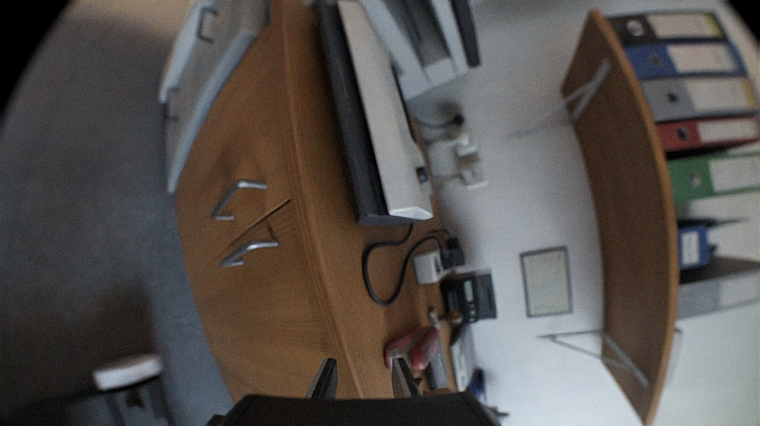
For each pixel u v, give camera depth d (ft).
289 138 0.595
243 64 0.764
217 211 0.829
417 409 0.216
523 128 1.767
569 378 2.021
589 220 1.678
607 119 1.002
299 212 0.632
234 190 0.712
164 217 1.776
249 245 0.718
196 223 1.371
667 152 0.704
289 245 0.787
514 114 1.767
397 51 1.136
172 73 1.306
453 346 1.698
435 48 1.267
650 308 0.987
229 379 1.778
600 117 1.073
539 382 2.202
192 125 1.144
